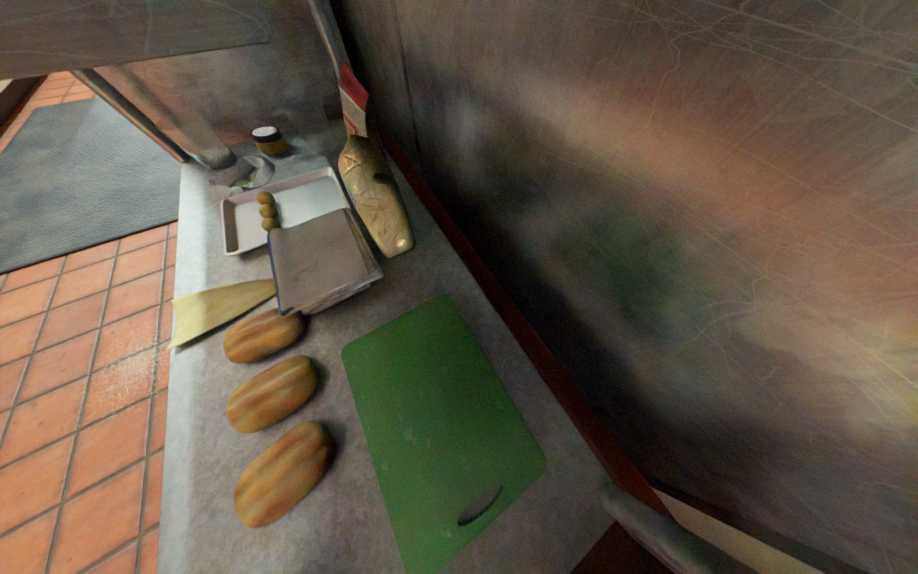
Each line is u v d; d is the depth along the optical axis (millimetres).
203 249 603
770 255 169
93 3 77
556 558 337
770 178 153
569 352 496
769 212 160
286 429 409
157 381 656
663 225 222
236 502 337
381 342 480
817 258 151
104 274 828
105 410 618
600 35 199
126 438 589
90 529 505
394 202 468
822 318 160
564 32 223
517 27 264
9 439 582
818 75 123
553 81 255
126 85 681
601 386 445
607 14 189
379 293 549
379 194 435
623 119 212
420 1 403
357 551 336
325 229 557
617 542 513
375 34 661
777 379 198
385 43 626
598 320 367
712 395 256
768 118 143
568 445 406
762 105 143
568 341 479
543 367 667
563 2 212
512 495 363
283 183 715
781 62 131
